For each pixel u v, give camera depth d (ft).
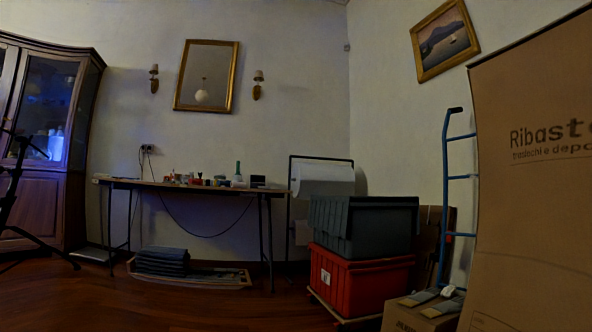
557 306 1.194
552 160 1.254
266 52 8.770
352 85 9.246
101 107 6.985
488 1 3.311
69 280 3.981
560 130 1.220
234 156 8.142
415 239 4.990
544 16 2.601
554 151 1.246
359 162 8.479
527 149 1.459
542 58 1.318
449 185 4.699
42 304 3.251
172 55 7.862
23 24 6.387
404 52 6.246
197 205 7.681
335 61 9.459
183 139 7.756
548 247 1.234
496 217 1.744
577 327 1.149
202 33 8.211
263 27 8.838
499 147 1.777
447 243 3.790
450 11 4.307
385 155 7.053
